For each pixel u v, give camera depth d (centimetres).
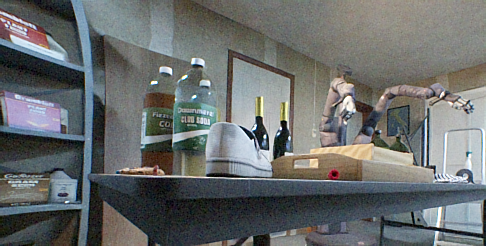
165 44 227.4
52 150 180.5
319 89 367.1
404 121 436.0
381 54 338.9
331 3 242.2
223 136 38.2
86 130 159.4
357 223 438.7
